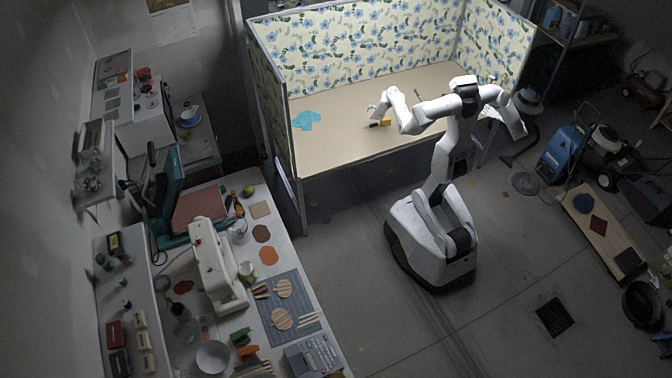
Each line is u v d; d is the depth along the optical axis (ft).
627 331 7.133
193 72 7.810
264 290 5.590
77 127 4.617
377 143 7.871
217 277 4.786
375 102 8.745
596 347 6.983
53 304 2.675
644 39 0.630
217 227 6.220
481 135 11.364
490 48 8.491
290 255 6.049
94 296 3.562
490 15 8.046
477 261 8.572
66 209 3.596
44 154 3.394
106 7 5.856
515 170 10.435
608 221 8.875
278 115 6.500
